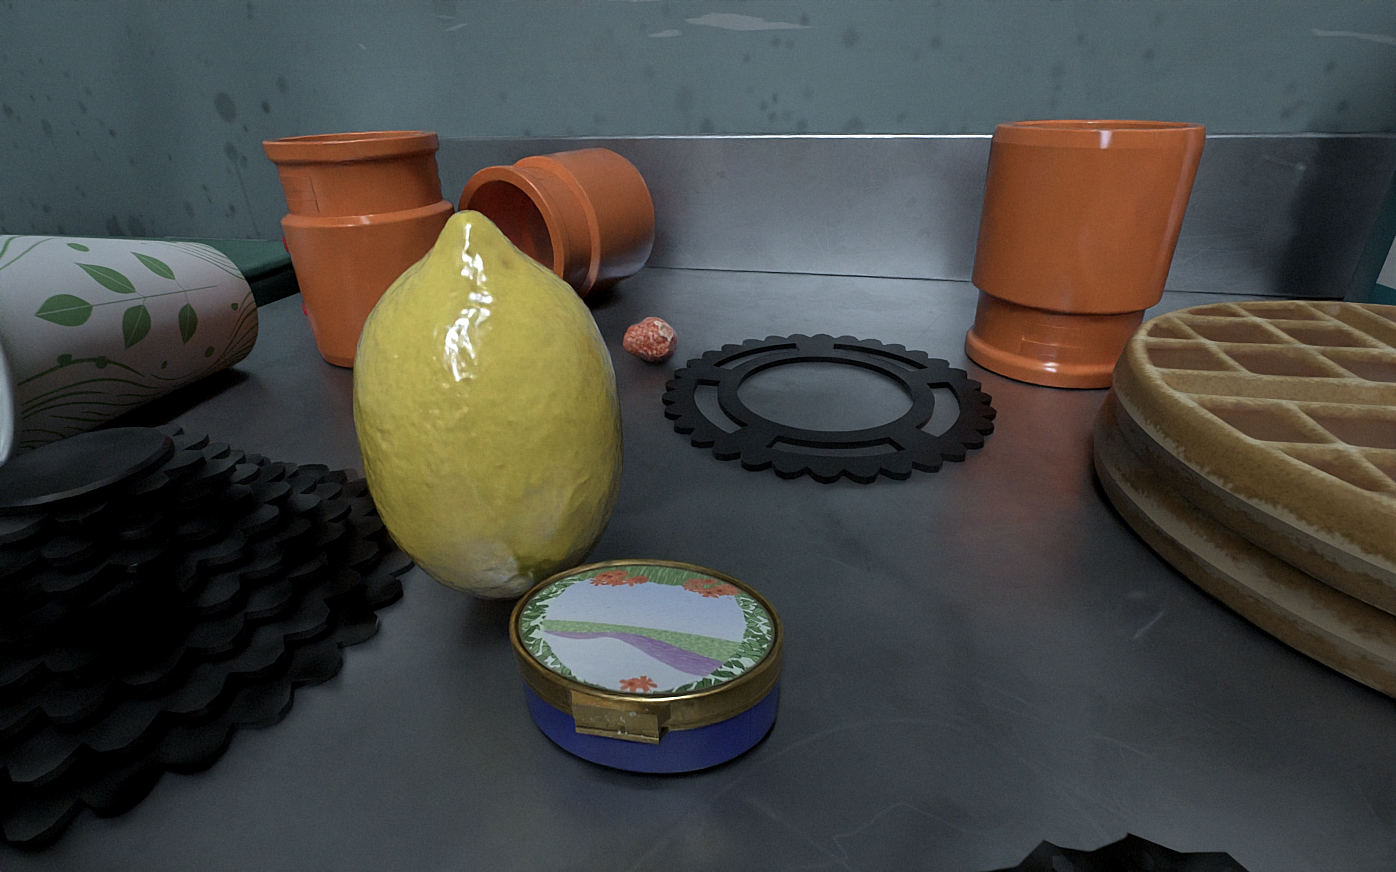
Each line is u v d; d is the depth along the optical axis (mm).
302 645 149
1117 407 190
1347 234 352
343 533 170
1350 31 328
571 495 134
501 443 122
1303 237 358
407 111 469
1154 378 174
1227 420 155
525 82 440
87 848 112
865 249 418
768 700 122
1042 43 361
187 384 280
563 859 109
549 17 419
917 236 407
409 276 126
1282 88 344
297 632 146
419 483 124
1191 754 123
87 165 560
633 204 370
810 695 137
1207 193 360
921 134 384
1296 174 347
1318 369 180
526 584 143
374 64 460
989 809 115
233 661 138
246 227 547
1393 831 109
